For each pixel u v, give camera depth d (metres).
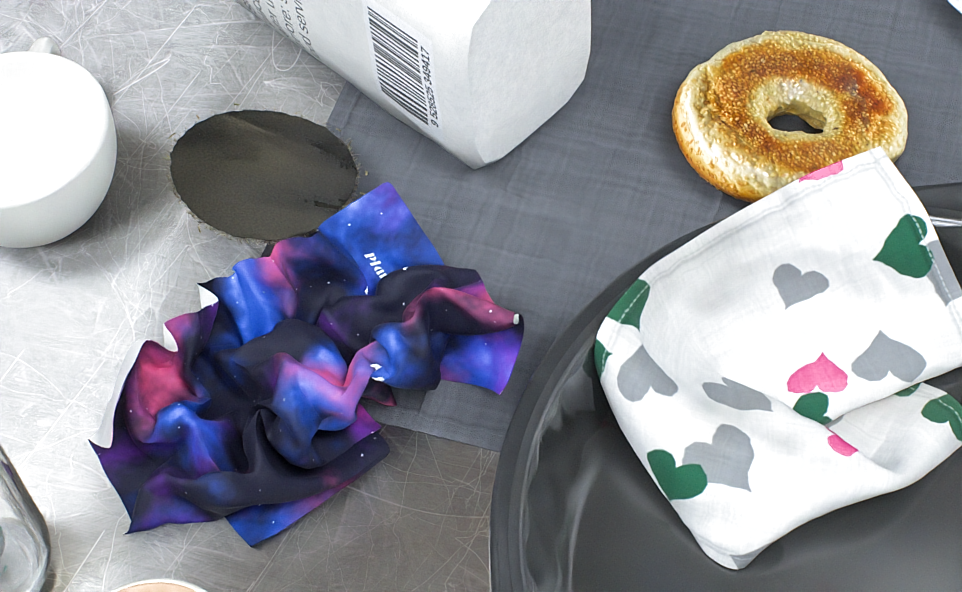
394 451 0.748
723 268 0.731
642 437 0.700
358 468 0.737
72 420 0.766
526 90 0.803
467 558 0.717
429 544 0.722
